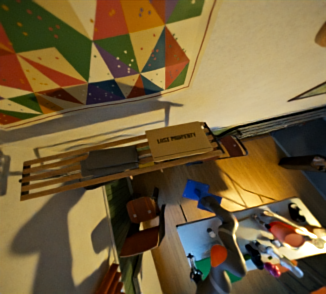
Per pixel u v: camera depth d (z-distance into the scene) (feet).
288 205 3.994
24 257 1.638
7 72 0.789
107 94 1.198
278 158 6.875
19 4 0.521
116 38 0.728
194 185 6.582
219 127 4.457
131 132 2.690
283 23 0.927
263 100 2.595
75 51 0.751
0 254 1.452
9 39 0.629
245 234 3.708
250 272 5.136
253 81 1.696
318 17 0.945
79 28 0.643
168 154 1.307
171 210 6.229
